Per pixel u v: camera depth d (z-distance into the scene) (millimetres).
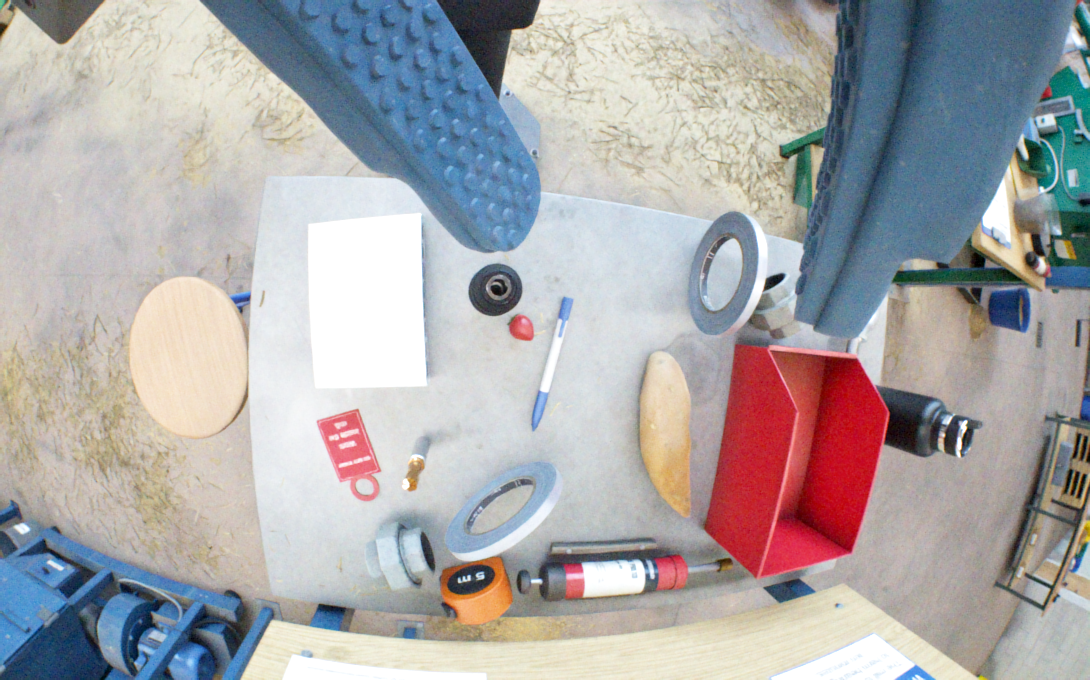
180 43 980
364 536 435
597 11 1243
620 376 465
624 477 478
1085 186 653
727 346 485
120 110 961
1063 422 1996
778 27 1367
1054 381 2248
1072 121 653
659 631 459
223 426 679
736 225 384
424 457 382
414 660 377
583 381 459
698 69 1320
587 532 477
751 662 384
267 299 396
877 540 1724
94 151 955
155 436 1123
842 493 447
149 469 1122
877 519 1701
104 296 1038
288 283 398
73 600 734
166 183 1054
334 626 423
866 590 1766
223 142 1082
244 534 1210
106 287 1037
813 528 486
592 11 1240
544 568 449
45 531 946
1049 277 693
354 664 351
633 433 474
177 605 1040
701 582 515
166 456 1135
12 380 928
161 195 1055
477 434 446
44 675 409
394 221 374
